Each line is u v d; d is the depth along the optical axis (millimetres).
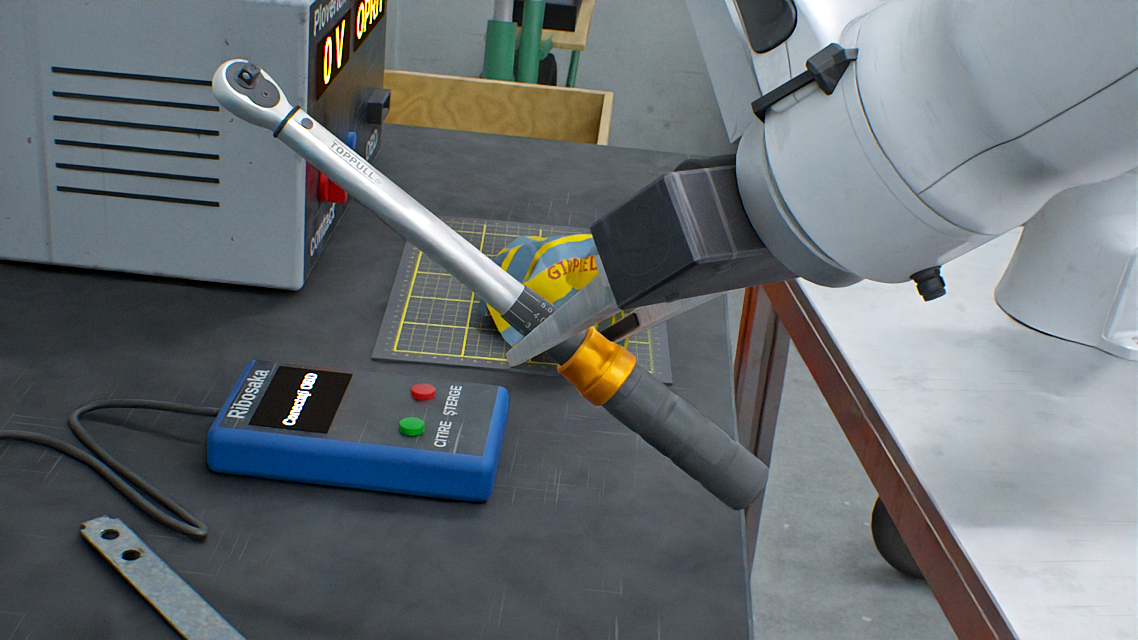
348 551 877
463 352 1124
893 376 1095
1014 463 990
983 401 1070
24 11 1104
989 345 1161
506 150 1570
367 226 1343
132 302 1157
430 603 838
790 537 2585
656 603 857
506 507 937
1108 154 443
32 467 927
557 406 1064
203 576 840
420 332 1149
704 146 4003
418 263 1270
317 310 1174
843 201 495
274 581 843
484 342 1143
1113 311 1161
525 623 829
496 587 857
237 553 864
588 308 606
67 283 1178
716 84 571
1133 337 1176
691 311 1235
